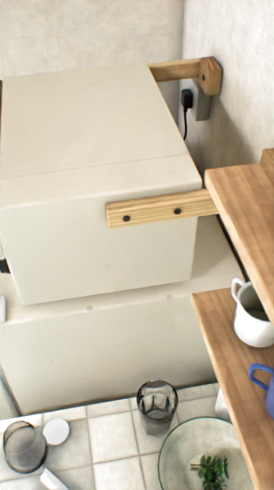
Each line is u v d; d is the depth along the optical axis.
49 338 0.895
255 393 0.640
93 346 0.942
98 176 0.711
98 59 1.244
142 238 0.762
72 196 0.679
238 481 0.897
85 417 1.013
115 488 0.909
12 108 0.872
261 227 0.503
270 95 0.771
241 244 0.489
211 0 0.981
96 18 1.167
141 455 0.951
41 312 0.852
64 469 0.938
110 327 0.902
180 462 0.924
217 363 0.675
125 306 0.860
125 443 0.970
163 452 0.904
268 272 0.457
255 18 0.784
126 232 0.746
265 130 0.811
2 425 1.008
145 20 1.190
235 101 0.930
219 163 1.088
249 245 0.484
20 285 0.798
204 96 1.067
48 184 0.702
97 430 0.992
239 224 0.507
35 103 0.882
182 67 1.020
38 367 0.966
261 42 0.775
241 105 0.902
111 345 0.951
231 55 0.915
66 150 0.765
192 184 0.695
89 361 0.983
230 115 0.970
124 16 1.174
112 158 0.743
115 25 1.187
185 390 1.048
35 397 1.060
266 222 0.508
